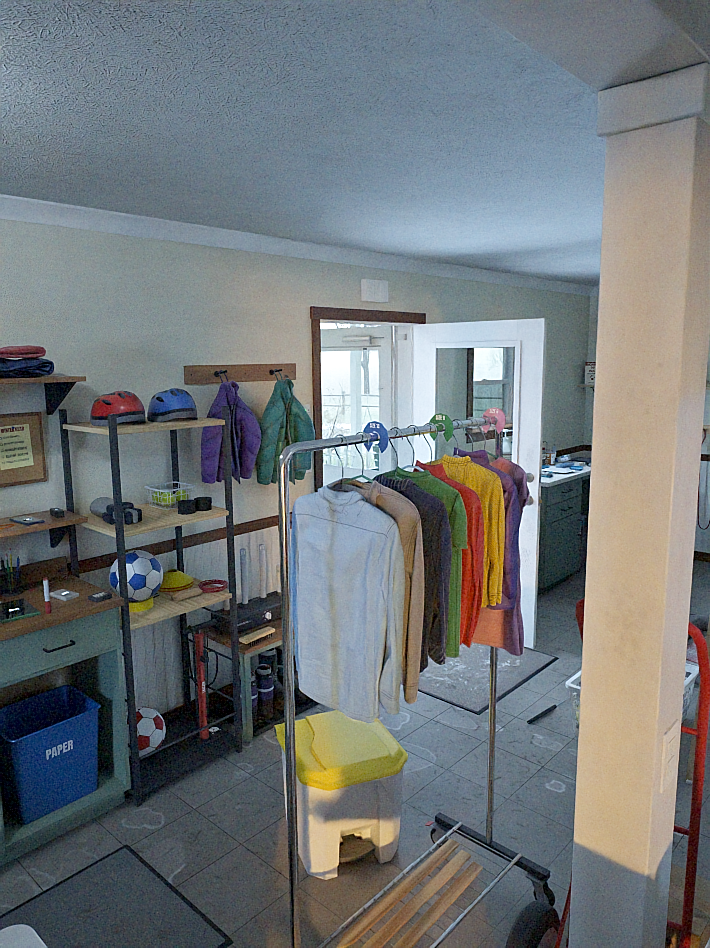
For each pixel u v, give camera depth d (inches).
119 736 109.57
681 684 49.85
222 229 130.64
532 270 201.25
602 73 40.96
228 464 117.85
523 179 96.75
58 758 103.11
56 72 58.92
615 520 46.81
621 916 50.25
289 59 56.91
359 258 160.94
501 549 77.17
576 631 180.17
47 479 113.28
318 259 152.23
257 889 93.96
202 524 137.01
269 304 143.79
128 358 121.66
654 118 41.53
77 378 102.60
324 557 67.43
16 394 108.30
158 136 76.18
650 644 46.25
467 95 65.26
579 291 246.54
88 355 116.24
